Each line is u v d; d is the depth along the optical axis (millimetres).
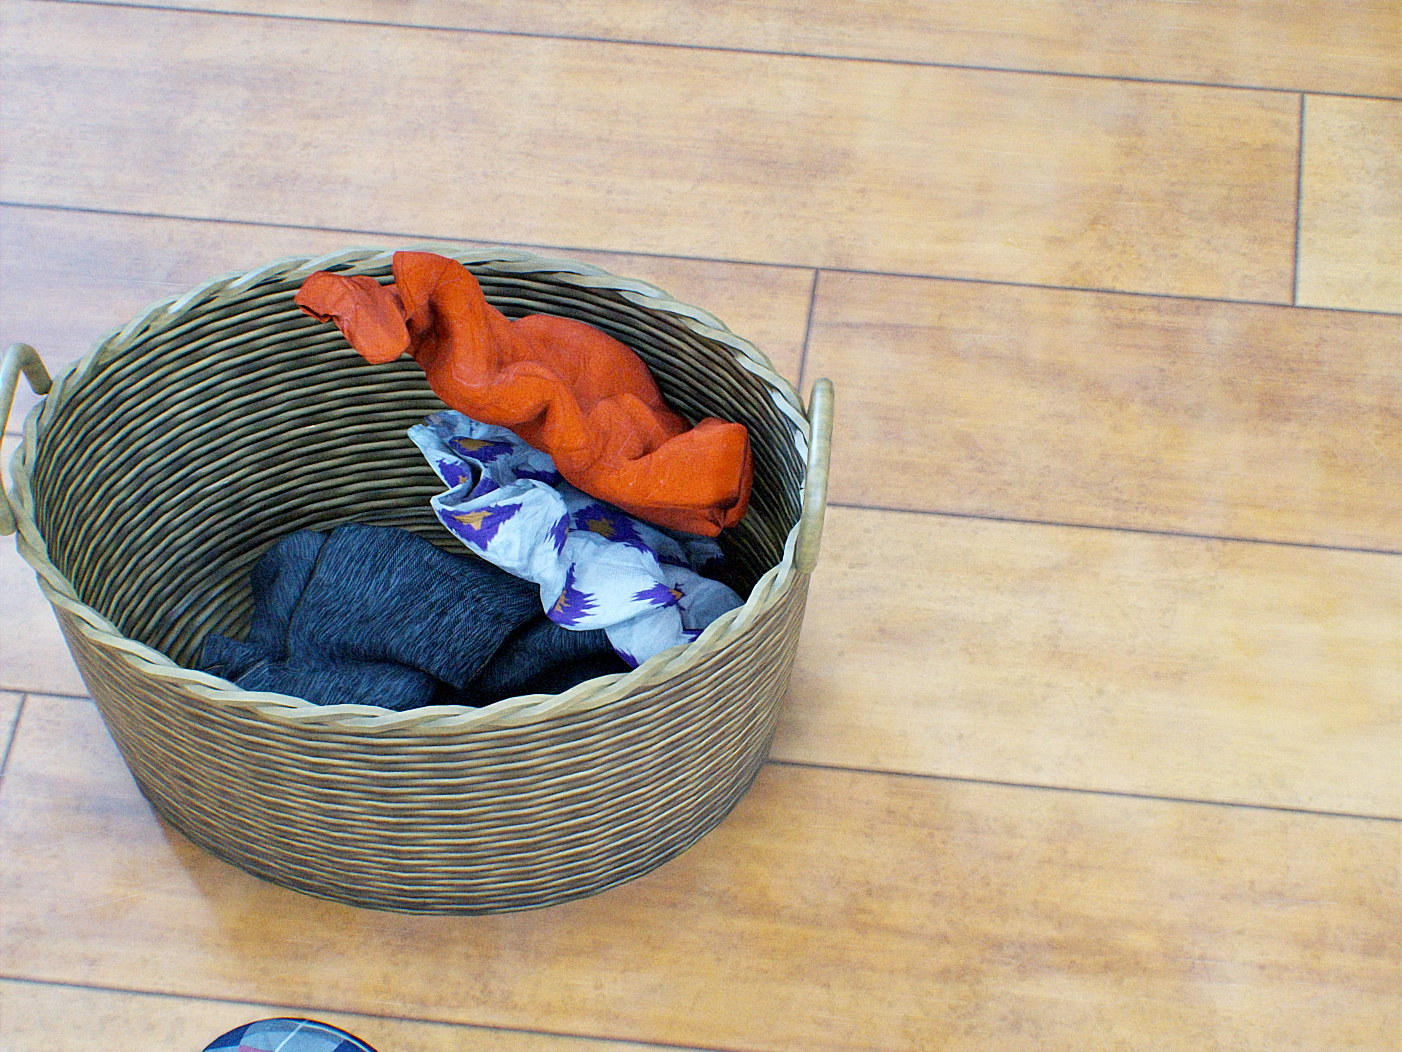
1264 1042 1963
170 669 1864
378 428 2148
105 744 2104
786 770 2081
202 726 1899
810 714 2105
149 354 2035
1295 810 2056
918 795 2068
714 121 2408
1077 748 2086
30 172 2393
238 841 2010
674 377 2056
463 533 1920
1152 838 2046
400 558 2091
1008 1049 1964
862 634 2141
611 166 2384
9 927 2027
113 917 2030
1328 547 2173
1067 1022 1973
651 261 2331
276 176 2386
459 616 2070
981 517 2193
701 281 2319
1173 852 2040
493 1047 1972
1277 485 2203
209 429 2100
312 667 2070
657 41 2457
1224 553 2172
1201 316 2290
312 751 1879
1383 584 2155
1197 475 2210
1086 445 2227
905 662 2127
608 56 2449
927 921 2016
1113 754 2083
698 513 1951
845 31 2459
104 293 2325
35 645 2150
